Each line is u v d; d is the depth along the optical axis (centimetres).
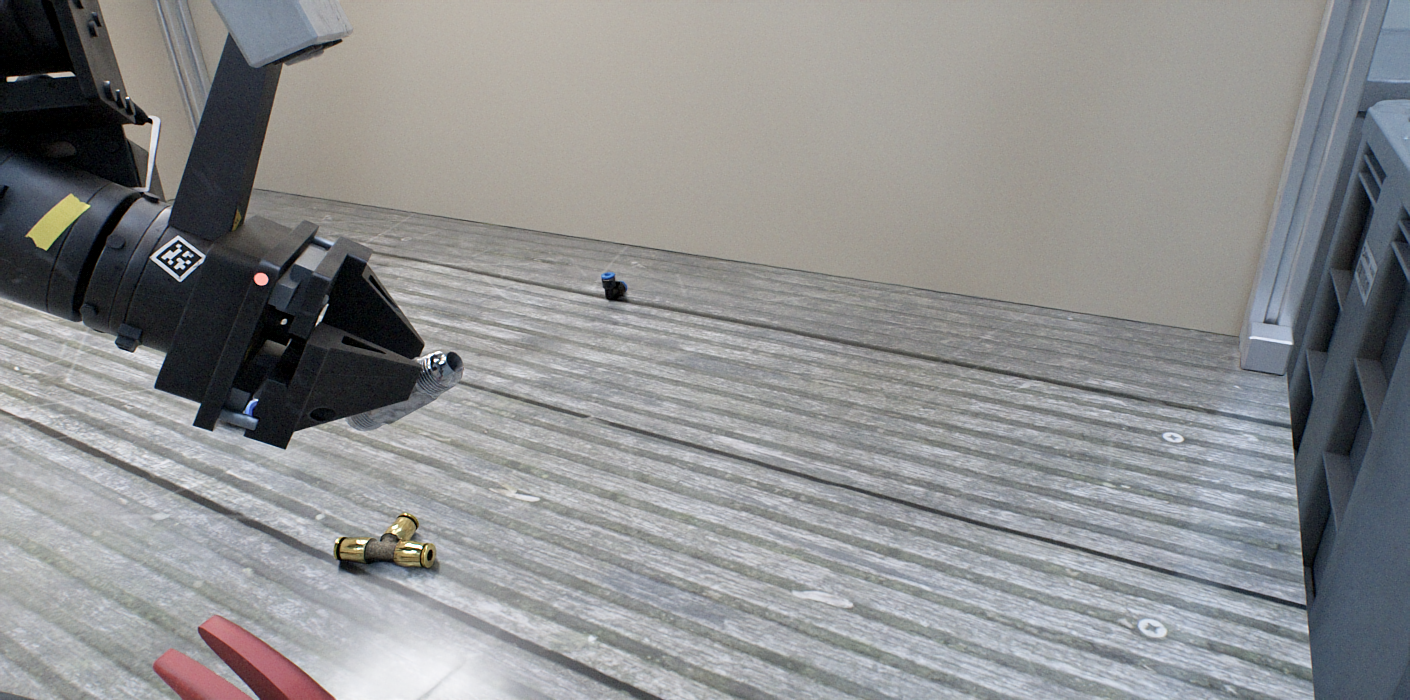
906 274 78.8
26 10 30.7
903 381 63.1
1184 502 48.8
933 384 62.5
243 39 28.7
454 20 92.5
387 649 41.3
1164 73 62.5
